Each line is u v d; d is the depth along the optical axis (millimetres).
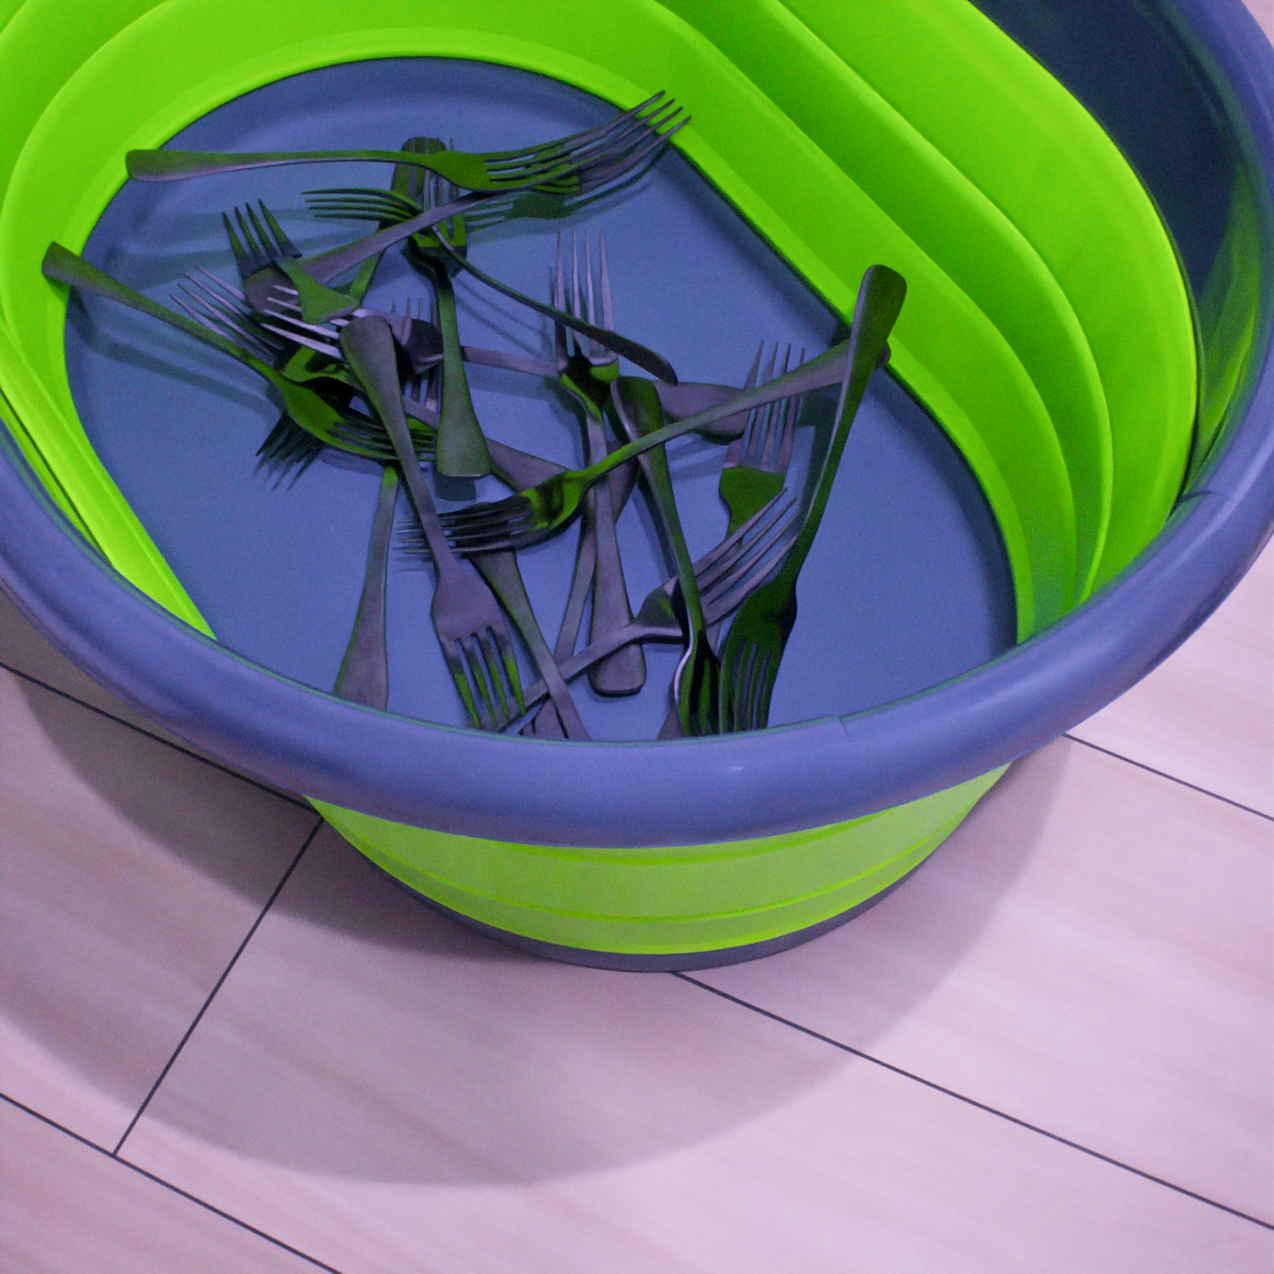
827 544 880
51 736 847
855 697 843
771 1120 760
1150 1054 768
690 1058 773
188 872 816
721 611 850
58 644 573
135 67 934
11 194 875
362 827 706
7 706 855
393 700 848
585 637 860
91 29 904
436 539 865
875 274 838
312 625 867
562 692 822
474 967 793
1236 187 654
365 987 790
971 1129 756
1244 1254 728
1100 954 788
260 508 896
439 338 915
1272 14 1040
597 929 729
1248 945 788
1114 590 555
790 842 660
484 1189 750
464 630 856
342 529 890
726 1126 759
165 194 981
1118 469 719
